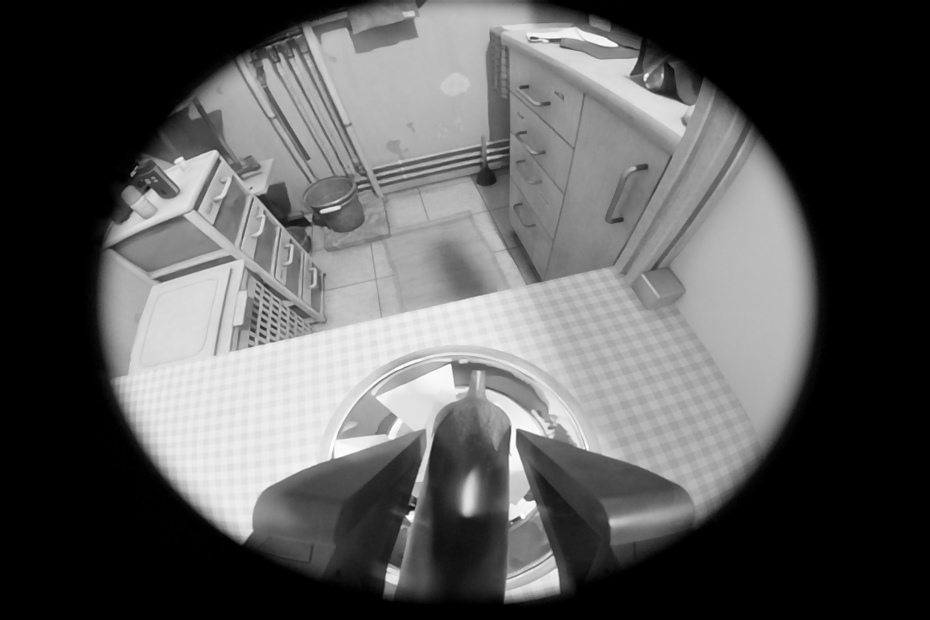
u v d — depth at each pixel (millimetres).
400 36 1013
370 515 88
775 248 204
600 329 346
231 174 847
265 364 370
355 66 1083
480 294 1246
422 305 1249
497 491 105
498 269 1305
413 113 1324
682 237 288
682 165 229
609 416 293
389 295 1305
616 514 53
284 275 1025
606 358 326
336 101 1125
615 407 297
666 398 294
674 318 341
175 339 638
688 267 311
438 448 116
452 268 1338
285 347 380
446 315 379
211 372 371
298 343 381
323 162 1444
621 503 55
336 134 1331
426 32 1017
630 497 57
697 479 247
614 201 489
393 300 1288
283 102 1139
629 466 73
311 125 1210
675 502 54
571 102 556
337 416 248
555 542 79
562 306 368
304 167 1376
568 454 88
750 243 227
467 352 267
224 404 345
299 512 55
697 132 200
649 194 449
